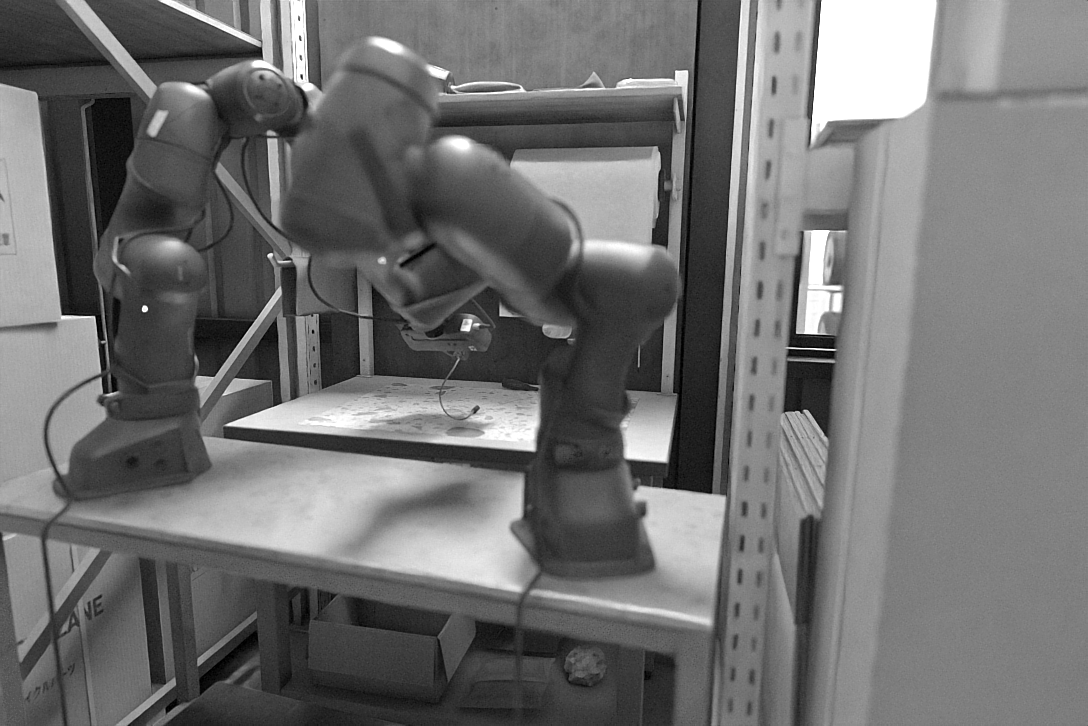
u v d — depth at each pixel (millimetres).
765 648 1453
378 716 1499
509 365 1917
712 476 1852
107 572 1458
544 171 1554
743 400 914
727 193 1723
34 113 1253
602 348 830
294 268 1634
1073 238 539
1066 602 585
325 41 1881
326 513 973
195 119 1064
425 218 644
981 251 554
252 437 1418
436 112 677
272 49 1832
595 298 811
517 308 889
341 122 620
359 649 1514
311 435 1385
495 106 1524
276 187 1895
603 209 1534
